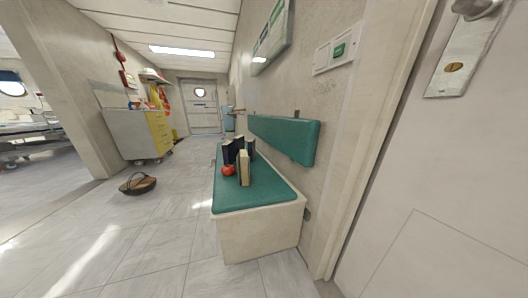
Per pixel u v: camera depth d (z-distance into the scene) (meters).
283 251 0.654
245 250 0.544
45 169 1.610
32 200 1.043
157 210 0.931
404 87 0.260
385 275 0.336
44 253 0.651
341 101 0.341
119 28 1.564
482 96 0.186
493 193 0.186
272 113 0.800
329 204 0.409
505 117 0.172
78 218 0.864
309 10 0.412
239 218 0.466
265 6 0.721
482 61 0.183
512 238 0.177
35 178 1.391
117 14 1.354
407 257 0.289
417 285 0.278
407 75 0.248
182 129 3.638
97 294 0.503
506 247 0.182
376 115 0.284
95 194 1.115
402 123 0.271
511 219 0.176
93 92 1.297
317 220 0.489
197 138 3.435
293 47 0.516
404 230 0.288
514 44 0.162
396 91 0.256
